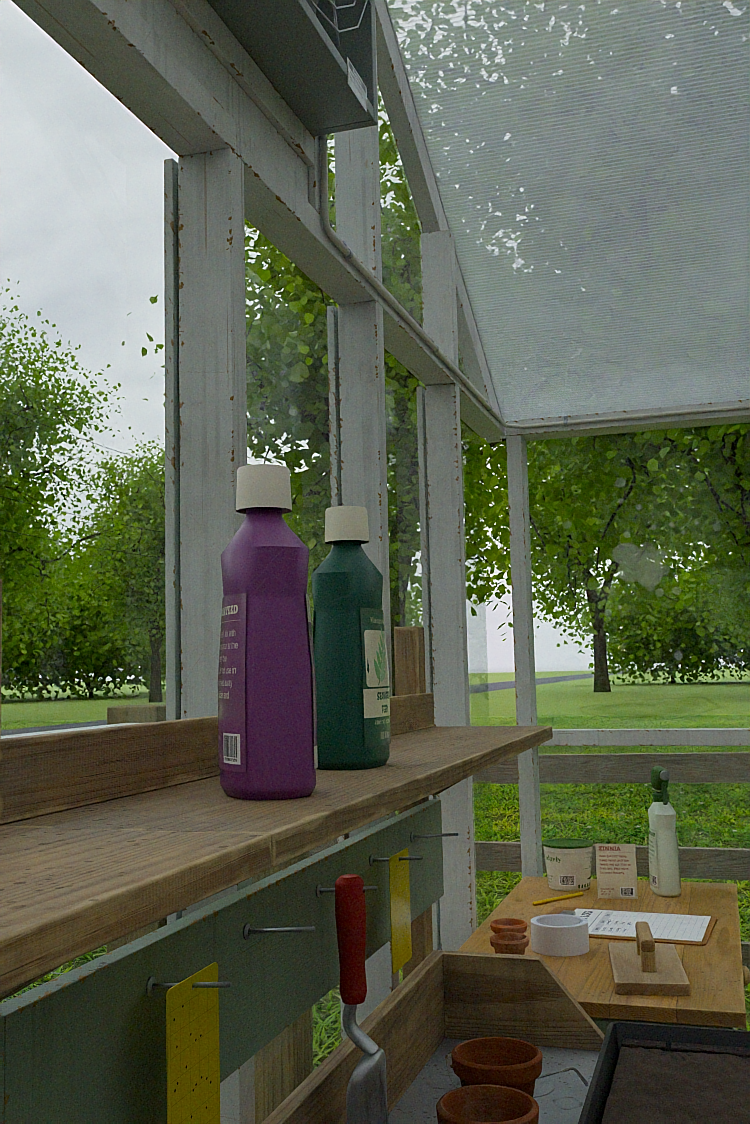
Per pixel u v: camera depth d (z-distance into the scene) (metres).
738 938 1.957
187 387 1.184
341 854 1.203
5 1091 0.635
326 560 1.003
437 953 1.596
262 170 1.280
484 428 2.638
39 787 0.693
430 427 2.214
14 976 0.378
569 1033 1.530
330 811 0.689
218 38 1.180
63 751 0.720
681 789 12.121
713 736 2.538
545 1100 1.349
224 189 1.191
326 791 0.799
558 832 9.267
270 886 1.014
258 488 0.795
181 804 0.740
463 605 2.173
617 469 13.975
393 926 1.252
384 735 0.994
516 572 2.691
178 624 1.170
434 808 1.593
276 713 0.753
